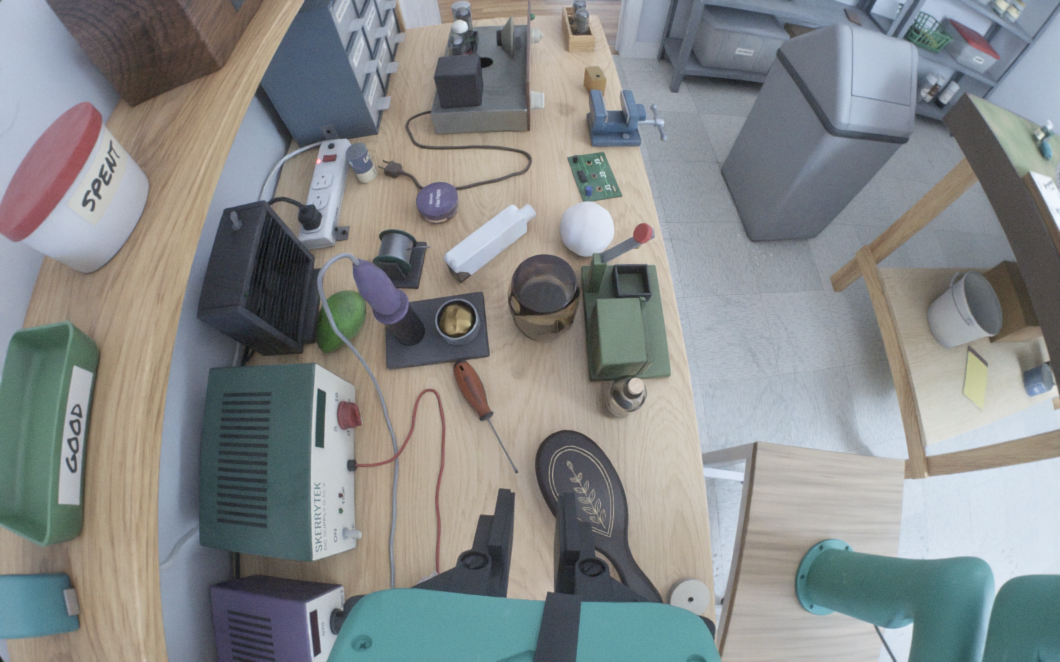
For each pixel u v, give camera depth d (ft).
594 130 2.057
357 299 1.638
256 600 1.088
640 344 1.480
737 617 1.668
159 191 0.731
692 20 4.612
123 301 0.635
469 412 1.645
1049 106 3.449
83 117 0.511
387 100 2.262
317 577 1.407
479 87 1.896
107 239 0.634
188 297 1.429
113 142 0.599
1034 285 1.805
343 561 1.435
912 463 3.268
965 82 5.236
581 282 1.831
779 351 4.439
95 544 0.469
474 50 2.084
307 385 1.300
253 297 1.345
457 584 0.402
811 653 1.560
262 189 1.959
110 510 0.495
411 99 2.255
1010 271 3.132
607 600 0.389
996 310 2.962
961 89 5.401
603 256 1.519
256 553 1.104
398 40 2.470
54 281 0.662
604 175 2.024
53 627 0.340
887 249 3.655
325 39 1.533
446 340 1.681
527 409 1.648
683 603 1.333
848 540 1.761
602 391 1.669
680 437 1.602
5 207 0.448
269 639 1.042
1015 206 1.888
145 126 0.826
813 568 1.669
